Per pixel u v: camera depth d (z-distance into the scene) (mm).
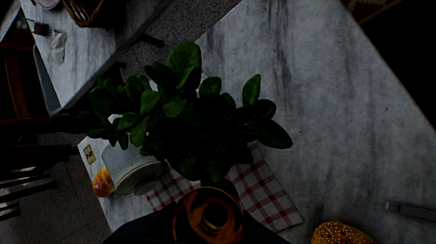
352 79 326
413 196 303
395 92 305
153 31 1431
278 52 371
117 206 574
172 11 1356
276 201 386
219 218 211
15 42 1433
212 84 244
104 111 179
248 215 183
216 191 184
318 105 349
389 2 472
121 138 308
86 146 615
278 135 229
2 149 1041
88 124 176
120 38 533
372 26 510
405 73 525
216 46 421
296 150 368
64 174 1976
